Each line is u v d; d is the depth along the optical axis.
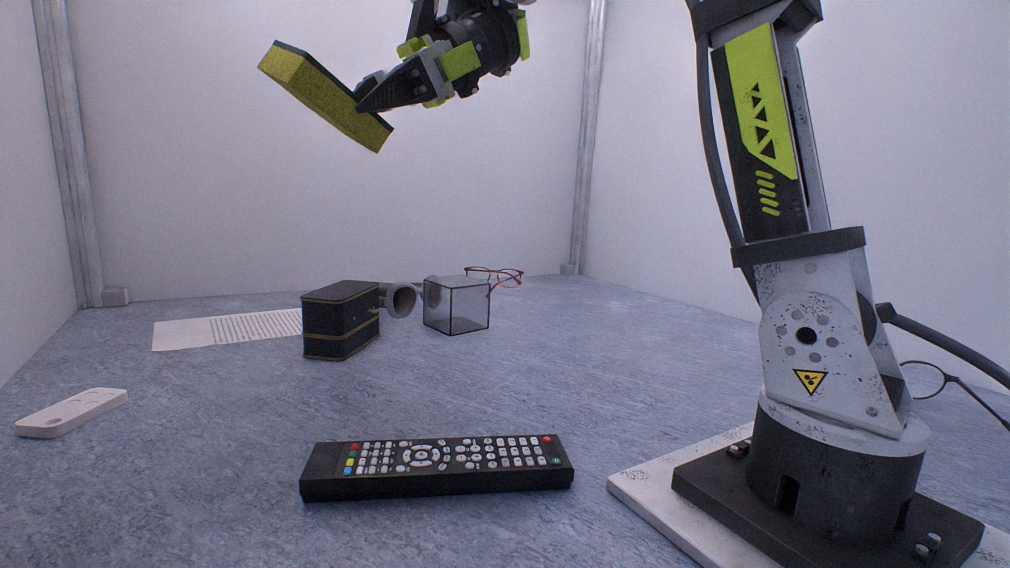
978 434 0.490
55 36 0.664
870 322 0.296
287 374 0.543
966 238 0.621
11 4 0.578
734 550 0.293
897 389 0.294
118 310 0.747
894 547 0.282
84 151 0.724
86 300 0.744
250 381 0.520
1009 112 0.579
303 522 0.313
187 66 0.771
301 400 0.482
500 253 1.168
